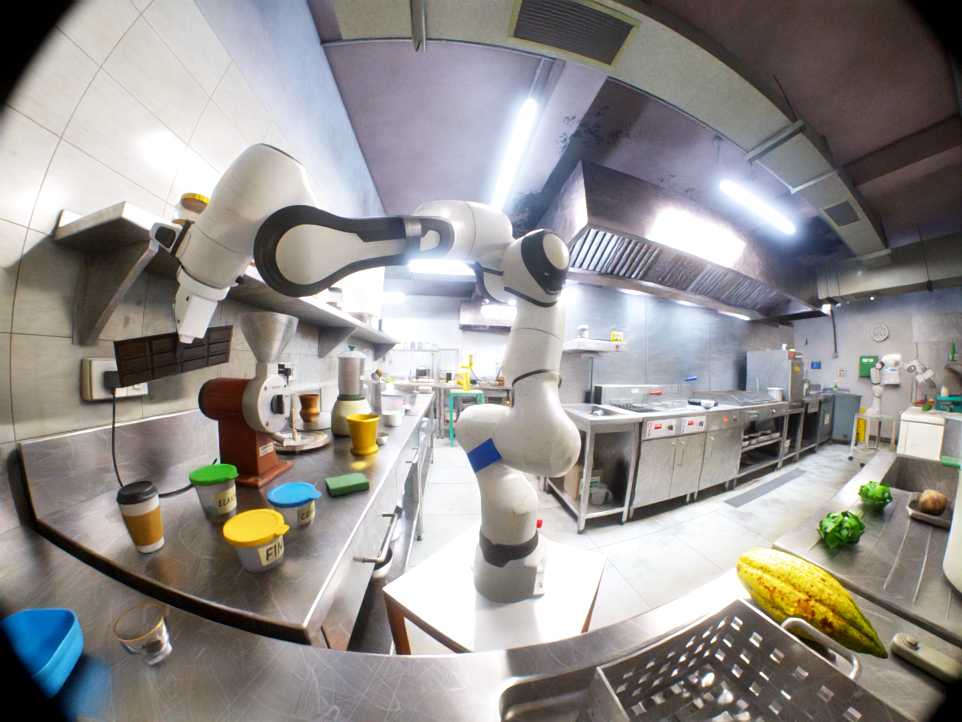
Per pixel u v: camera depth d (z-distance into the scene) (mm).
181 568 188
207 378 613
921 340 1171
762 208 1356
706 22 517
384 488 644
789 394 2108
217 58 309
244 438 502
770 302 2658
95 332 225
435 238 329
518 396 439
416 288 5787
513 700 138
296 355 1217
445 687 156
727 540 1261
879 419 1471
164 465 404
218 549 254
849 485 366
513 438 412
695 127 1179
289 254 200
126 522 162
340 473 646
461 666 181
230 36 301
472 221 392
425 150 1718
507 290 500
